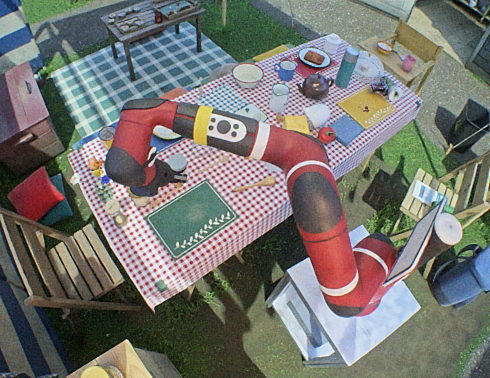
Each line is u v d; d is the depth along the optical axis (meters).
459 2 4.646
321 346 1.523
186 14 2.511
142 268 1.103
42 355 1.183
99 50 2.918
